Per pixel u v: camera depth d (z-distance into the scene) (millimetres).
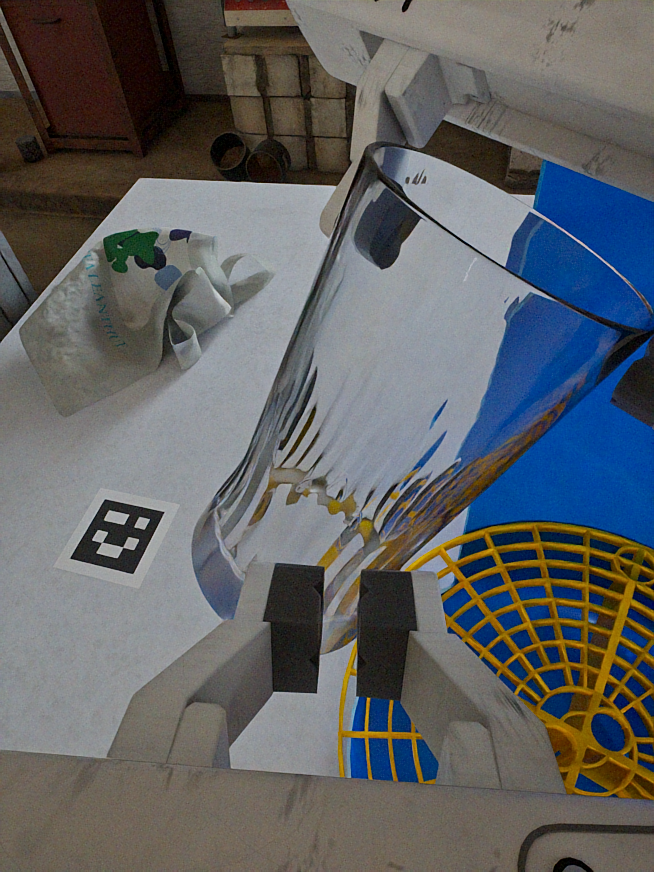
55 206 2574
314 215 850
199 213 878
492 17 117
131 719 75
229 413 607
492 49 117
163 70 2977
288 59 2133
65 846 54
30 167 2698
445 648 88
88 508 541
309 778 62
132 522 528
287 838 55
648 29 103
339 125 2279
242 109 2327
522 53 114
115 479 561
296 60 2130
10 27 2372
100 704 427
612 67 105
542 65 112
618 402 113
